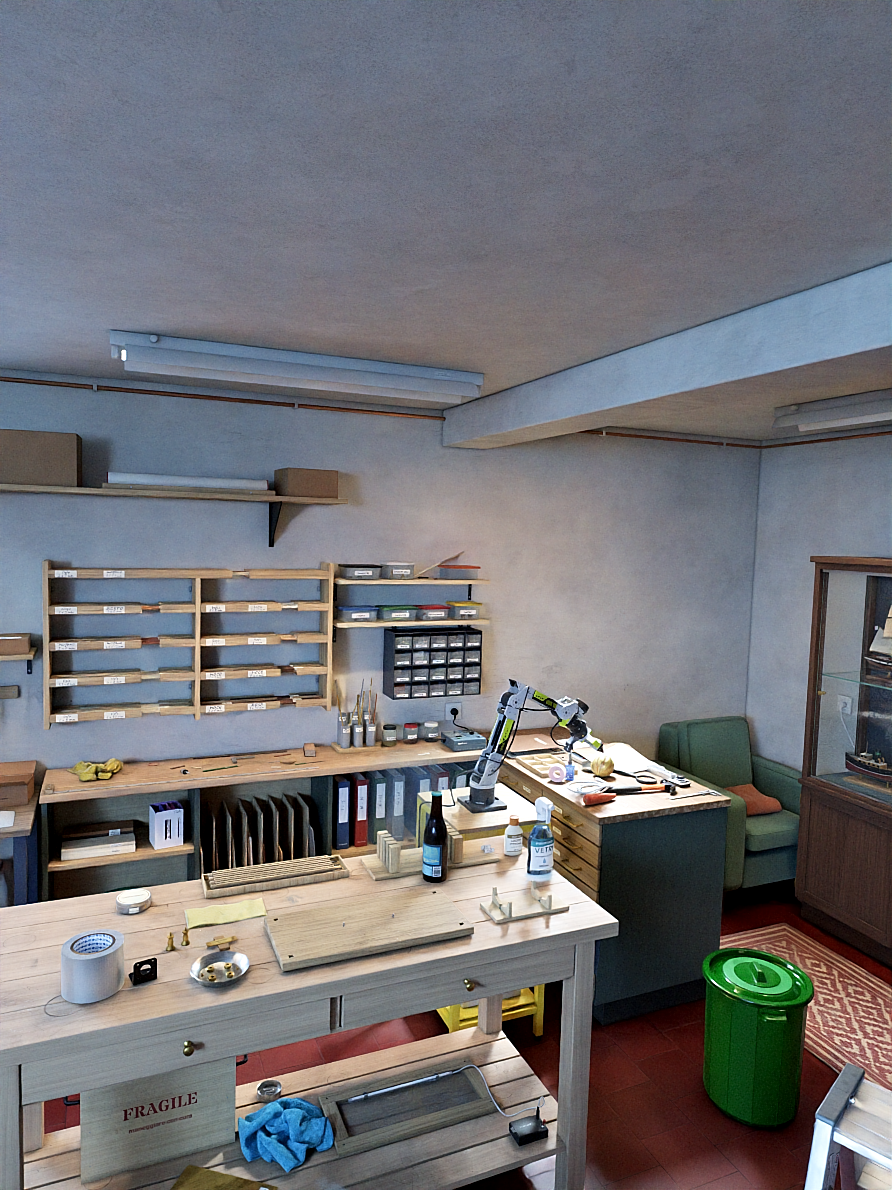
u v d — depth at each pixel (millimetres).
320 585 3536
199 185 1323
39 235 1578
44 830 2882
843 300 1683
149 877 3341
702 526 4389
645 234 1482
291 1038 1749
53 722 3011
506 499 3887
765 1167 2281
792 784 4091
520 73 974
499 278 1764
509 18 870
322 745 3611
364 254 1634
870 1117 1464
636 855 2894
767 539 4470
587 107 1047
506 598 3932
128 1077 1615
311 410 3468
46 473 2879
